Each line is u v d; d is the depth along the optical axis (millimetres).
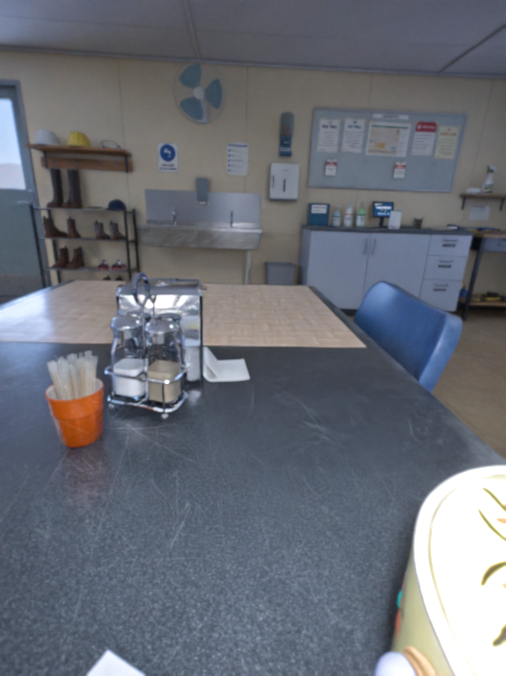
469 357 2717
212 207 3722
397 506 318
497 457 390
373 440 411
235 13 2530
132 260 3866
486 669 95
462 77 3449
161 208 3704
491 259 4038
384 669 106
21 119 3398
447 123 3560
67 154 3511
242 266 3939
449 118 3547
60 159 3503
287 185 3575
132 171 3584
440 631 104
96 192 3632
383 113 3506
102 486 329
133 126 3457
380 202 3727
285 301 1063
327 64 3307
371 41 2855
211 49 3090
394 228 3449
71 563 258
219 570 256
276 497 323
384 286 938
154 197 3667
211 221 3767
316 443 402
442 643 101
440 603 113
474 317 3866
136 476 343
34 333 718
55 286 1158
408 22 2576
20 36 3015
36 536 278
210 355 591
